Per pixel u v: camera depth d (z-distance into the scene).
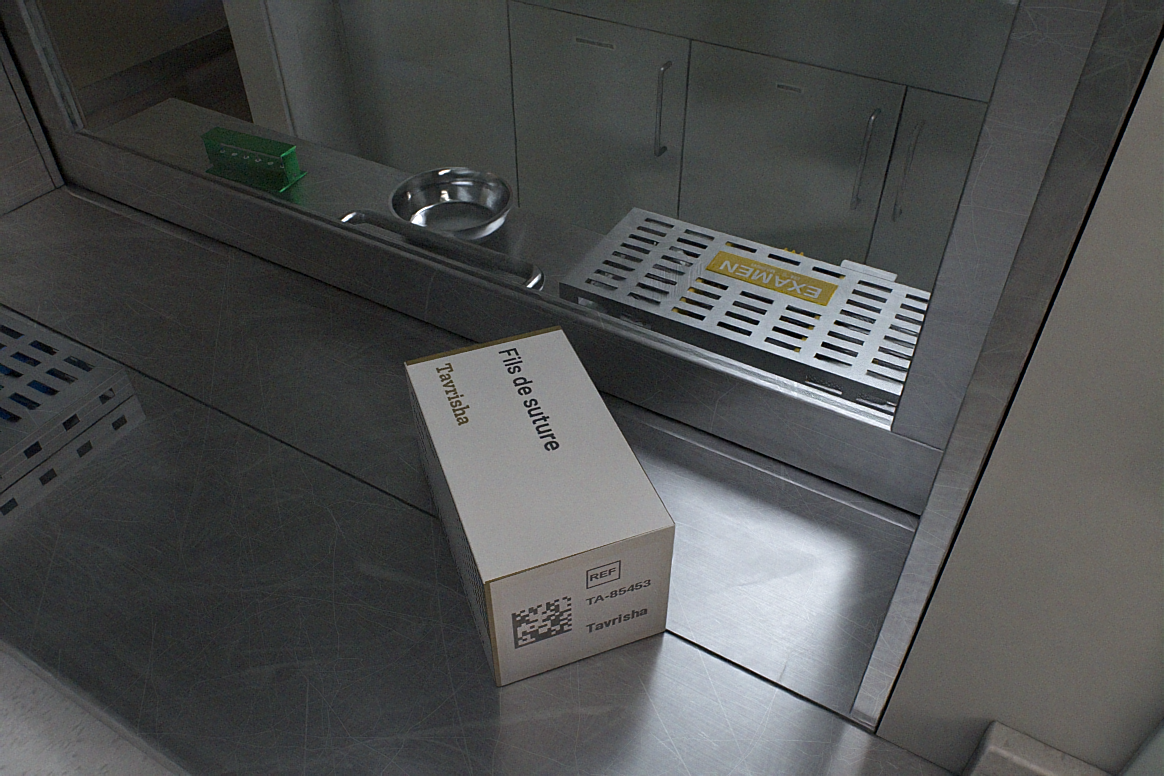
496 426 0.387
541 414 0.392
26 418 0.440
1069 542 0.265
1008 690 0.313
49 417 0.441
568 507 0.354
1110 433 0.239
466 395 0.401
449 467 0.369
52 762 0.372
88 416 0.459
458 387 0.405
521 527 0.346
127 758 0.373
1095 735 0.304
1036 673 0.302
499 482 0.363
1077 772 0.307
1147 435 0.234
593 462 0.371
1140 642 0.273
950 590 0.300
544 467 0.369
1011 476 0.262
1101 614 0.274
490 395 0.401
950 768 0.355
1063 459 0.250
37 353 0.476
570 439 0.381
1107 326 0.223
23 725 0.384
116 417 0.474
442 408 0.395
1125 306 0.218
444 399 0.399
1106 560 0.262
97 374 0.464
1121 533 0.255
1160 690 0.279
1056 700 0.304
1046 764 0.309
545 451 0.376
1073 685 0.297
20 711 0.388
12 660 0.406
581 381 0.408
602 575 0.351
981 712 0.327
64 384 0.458
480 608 0.357
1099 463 0.246
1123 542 0.256
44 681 0.399
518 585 0.336
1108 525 0.255
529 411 0.394
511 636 0.354
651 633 0.390
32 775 0.368
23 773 0.368
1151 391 0.227
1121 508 0.250
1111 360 0.227
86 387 0.457
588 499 0.357
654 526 0.347
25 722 0.385
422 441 0.425
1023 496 0.264
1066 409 0.241
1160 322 0.216
